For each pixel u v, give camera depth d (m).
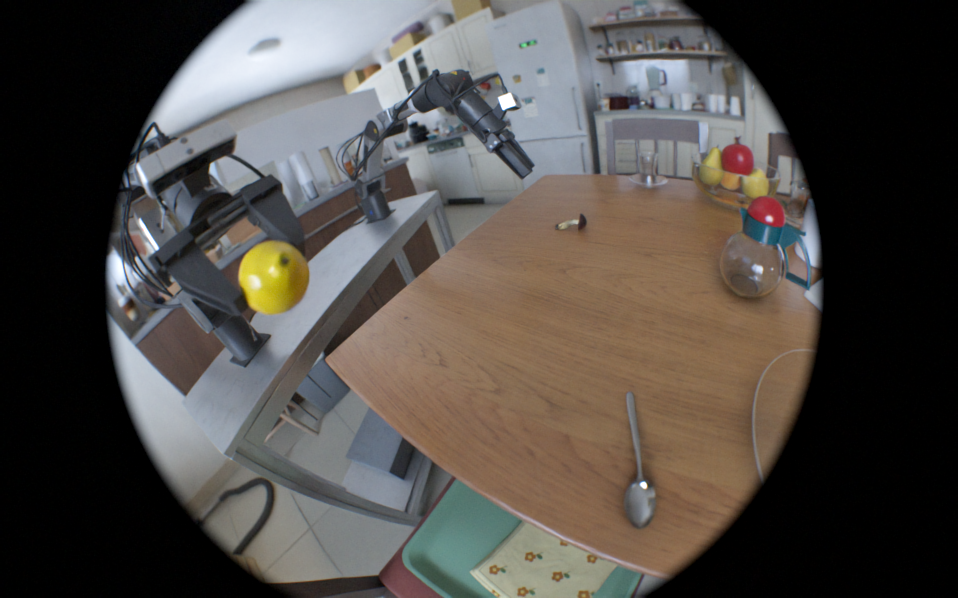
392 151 2.292
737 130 0.998
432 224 2.958
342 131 1.860
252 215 0.196
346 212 1.264
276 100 2.878
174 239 0.133
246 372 0.361
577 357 0.265
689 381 0.192
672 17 0.918
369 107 1.974
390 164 1.435
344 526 0.679
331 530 0.664
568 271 0.390
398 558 0.305
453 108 0.373
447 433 0.235
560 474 0.174
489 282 0.424
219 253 0.925
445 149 2.785
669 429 0.167
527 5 1.616
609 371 0.238
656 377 0.211
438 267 0.512
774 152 0.439
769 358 0.159
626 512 0.126
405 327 0.389
